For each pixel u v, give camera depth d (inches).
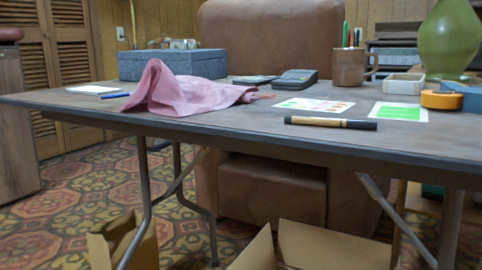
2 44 75.72
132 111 25.75
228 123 21.72
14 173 74.12
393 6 121.19
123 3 118.52
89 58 110.15
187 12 147.31
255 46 47.72
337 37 43.93
